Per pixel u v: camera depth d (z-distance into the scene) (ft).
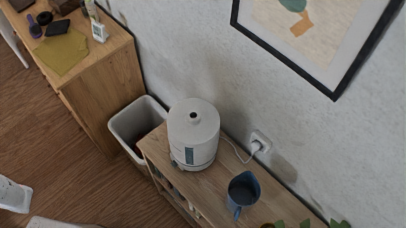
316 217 3.522
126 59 4.781
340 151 2.523
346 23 1.664
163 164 3.865
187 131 3.109
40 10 4.881
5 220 5.751
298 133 2.872
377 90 1.826
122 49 4.549
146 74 5.338
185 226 5.922
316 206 3.503
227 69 3.151
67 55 4.298
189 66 3.800
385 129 1.960
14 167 6.419
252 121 3.441
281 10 2.008
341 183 2.798
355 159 2.421
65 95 4.270
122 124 5.636
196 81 3.921
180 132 3.112
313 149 2.835
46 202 6.038
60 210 5.968
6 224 5.706
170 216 6.022
